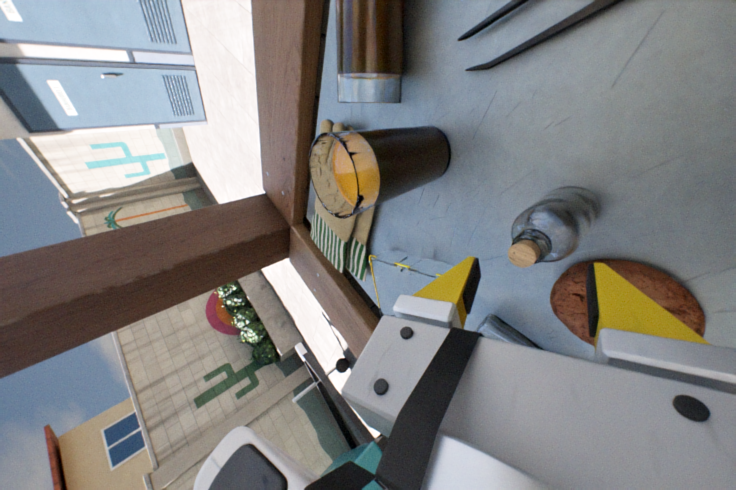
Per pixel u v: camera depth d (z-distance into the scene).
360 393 0.101
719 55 0.132
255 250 0.610
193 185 7.563
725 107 0.136
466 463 0.060
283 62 0.391
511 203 0.235
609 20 0.154
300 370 5.261
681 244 0.166
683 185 0.156
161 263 0.484
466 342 0.099
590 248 0.203
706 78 0.137
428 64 0.246
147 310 0.525
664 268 0.176
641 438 0.065
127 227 0.510
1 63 2.798
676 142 0.152
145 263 0.476
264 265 0.678
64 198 6.011
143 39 3.331
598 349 0.094
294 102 0.409
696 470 0.058
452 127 0.251
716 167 0.145
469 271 0.145
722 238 0.152
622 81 0.159
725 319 0.163
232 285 5.421
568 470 0.065
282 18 0.354
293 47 0.359
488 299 0.293
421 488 0.060
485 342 0.099
